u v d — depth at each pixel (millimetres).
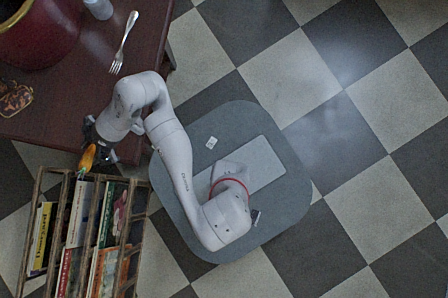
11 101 1439
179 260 2005
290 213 1707
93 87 1451
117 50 1458
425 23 2048
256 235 1706
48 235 1656
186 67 2078
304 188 1713
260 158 1720
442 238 1965
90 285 1576
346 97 2035
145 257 2013
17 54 1291
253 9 2088
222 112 1751
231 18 2089
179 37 2092
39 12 1182
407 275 1958
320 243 1986
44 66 1443
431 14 2051
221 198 992
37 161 2070
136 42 1457
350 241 1981
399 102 2023
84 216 1678
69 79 1456
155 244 2016
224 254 1705
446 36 2039
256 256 1992
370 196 1994
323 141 2023
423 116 2013
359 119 2024
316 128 2029
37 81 1460
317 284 1971
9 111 1442
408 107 2020
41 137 1444
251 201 1717
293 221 1704
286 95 2047
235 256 1703
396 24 2054
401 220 1979
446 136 2002
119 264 1534
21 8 1106
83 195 1653
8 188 2065
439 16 2048
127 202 1550
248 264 1991
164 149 1019
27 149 2077
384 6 2063
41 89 1458
